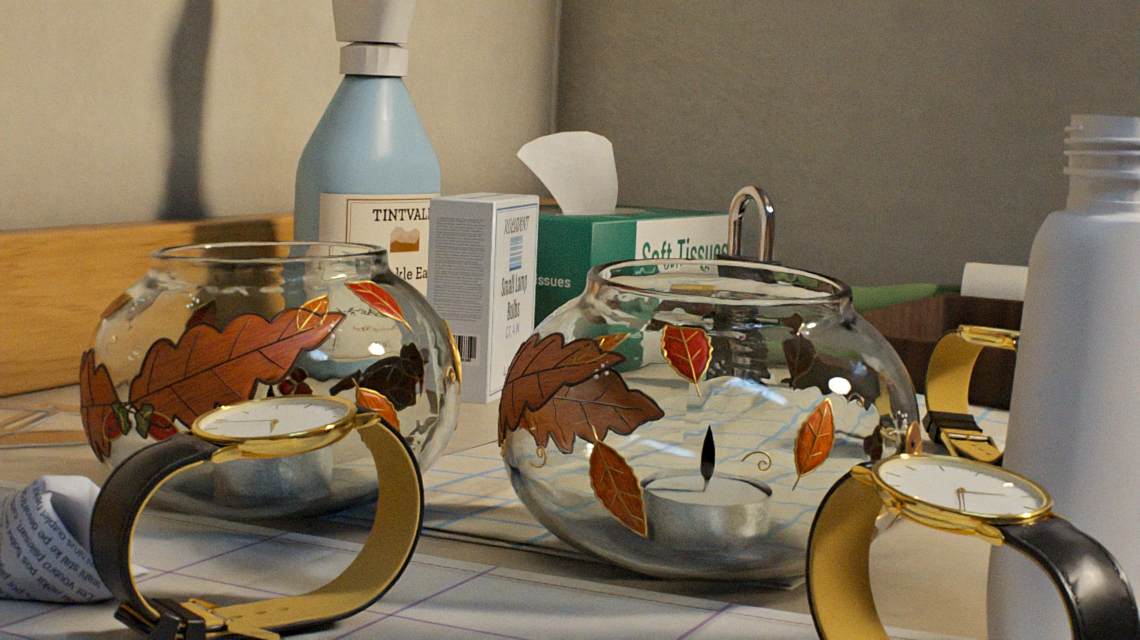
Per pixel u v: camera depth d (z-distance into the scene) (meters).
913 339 0.809
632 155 1.258
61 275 0.771
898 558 0.536
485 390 0.788
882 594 0.493
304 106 0.990
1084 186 0.412
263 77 0.951
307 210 0.837
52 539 0.434
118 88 0.841
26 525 0.435
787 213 1.214
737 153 1.225
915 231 1.177
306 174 0.837
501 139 1.212
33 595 0.439
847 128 1.191
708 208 1.237
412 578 0.487
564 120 1.278
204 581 0.472
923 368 0.806
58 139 0.805
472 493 0.596
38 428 0.681
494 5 1.185
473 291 0.784
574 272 1.004
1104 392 0.407
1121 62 1.111
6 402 0.735
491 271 0.782
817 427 0.457
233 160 0.933
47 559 0.434
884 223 1.186
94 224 0.825
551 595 0.476
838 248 1.201
